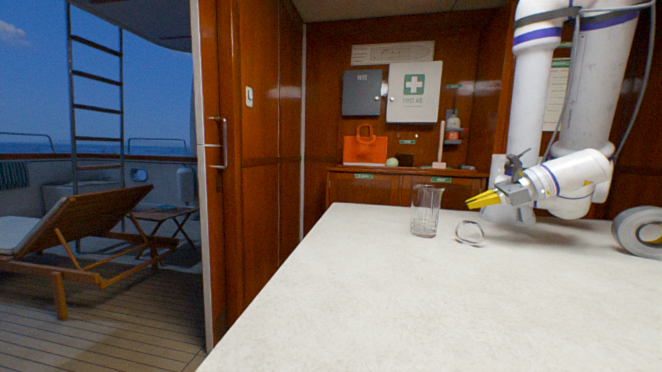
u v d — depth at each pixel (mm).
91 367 1123
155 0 1858
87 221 1613
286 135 1795
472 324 409
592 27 656
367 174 1653
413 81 1784
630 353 357
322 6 1789
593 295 505
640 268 636
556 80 1372
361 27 1946
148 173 3655
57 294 1390
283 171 1777
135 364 1145
